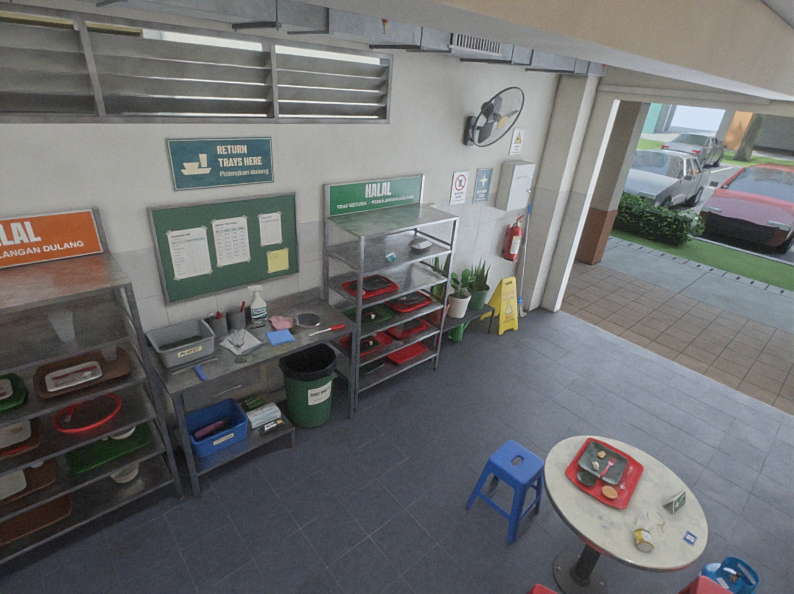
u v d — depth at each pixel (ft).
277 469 9.604
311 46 8.303
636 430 11.700
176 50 7.035
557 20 2.801
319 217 10.019
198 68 7.311
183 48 7.052
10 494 6.844
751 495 10.028
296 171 9.156
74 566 7.435
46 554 7.571
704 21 4.332
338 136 9.491
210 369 8.032
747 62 5.782
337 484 9.383
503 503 9.297
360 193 10.433
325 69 8.940
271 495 9.006
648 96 13.086
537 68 12.215
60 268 6.643
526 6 2.560
